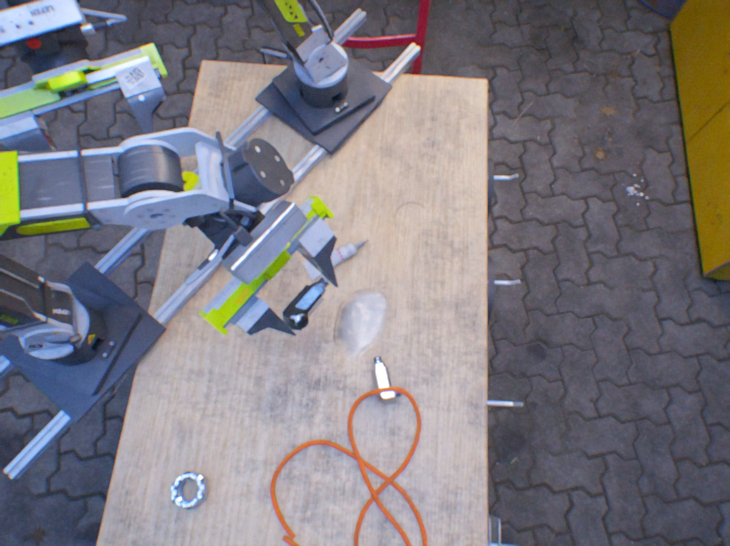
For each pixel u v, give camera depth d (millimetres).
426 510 824
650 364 1826
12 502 1661
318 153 1004
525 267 1936
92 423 1739
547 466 1715
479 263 958
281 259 598
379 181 1010
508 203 2020
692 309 1893
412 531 815
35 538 1628
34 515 1650
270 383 884
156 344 903
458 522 819
